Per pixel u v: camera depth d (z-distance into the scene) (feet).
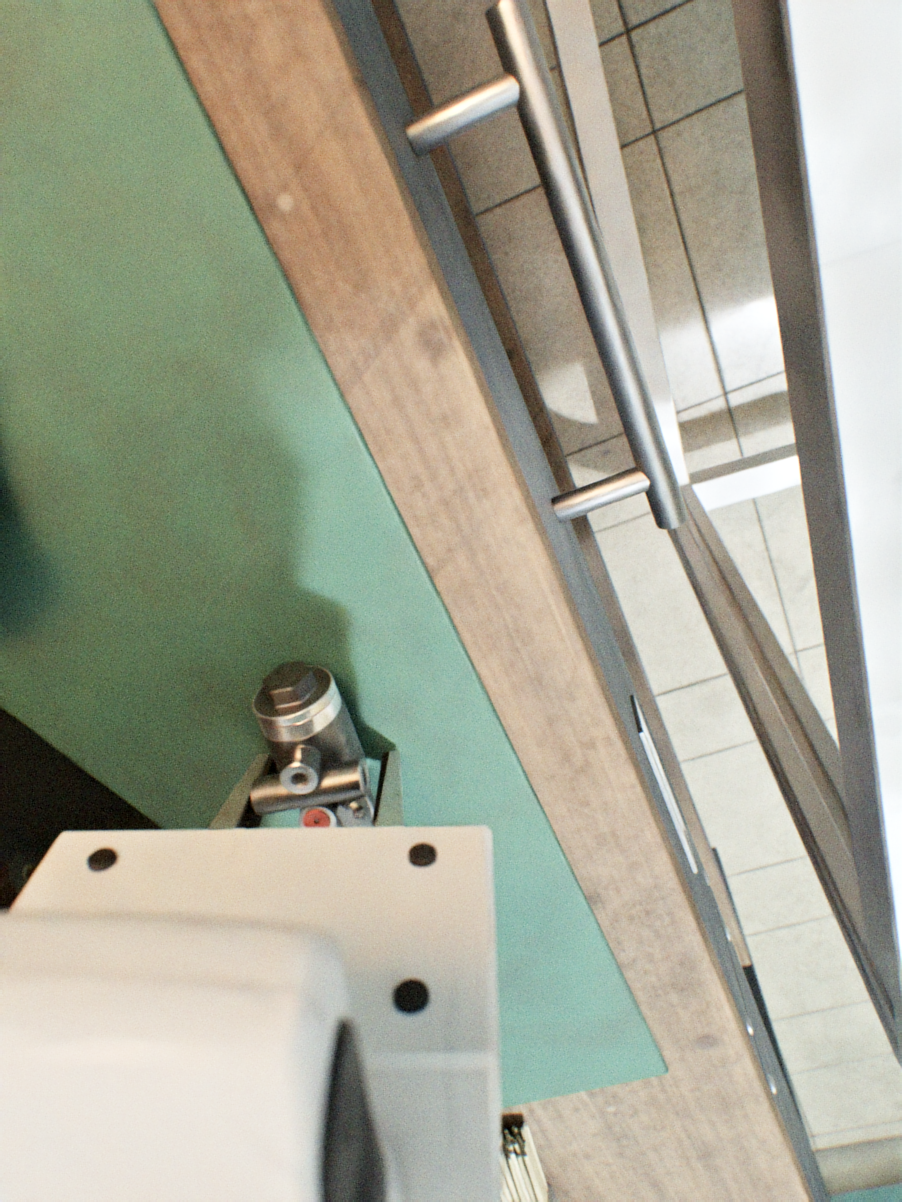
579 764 0.871
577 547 1.236
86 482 0.729
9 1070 0.238
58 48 0.575
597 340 0.950
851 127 0.693
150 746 0.867
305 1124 0.240
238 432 0.701
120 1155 0.236
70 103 0.590
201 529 0.745
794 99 0.688
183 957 0.263
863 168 0.707
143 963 0.260
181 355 0.672
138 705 0.843
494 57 2.900
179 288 0.647
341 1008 0.297
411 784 0.876
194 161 0.604
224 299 0.649
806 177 0.714
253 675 0.819
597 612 1.181
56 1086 0.237
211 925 0.279
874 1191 5.541
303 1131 0.239
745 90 0.826
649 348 2.903
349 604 0.775
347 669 0.810
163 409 0.694
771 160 0.804
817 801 1.713
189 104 0.587
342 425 0.694
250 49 0.582
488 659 0.814
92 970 0.257
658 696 4.146
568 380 3.421
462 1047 0.446
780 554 3.749
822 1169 5.831
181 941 0.269
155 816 0.914
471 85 2.943
